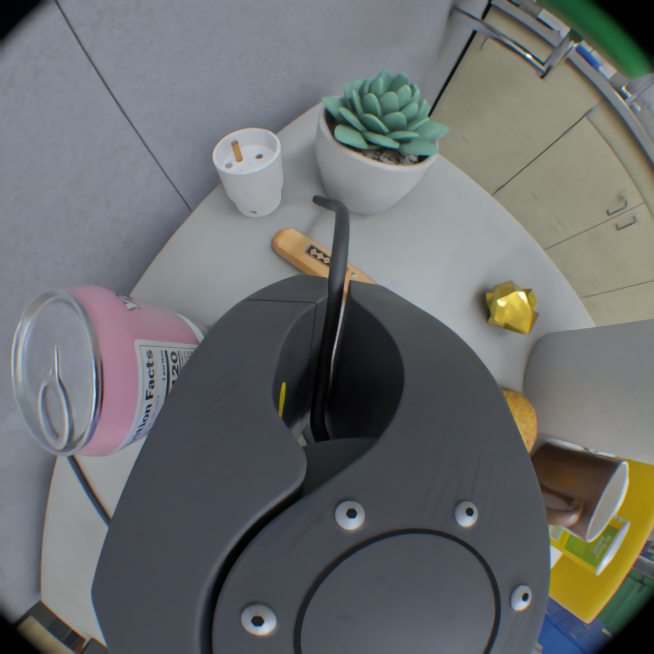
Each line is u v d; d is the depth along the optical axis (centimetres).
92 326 5.2
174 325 9.9
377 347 6.2
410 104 9.0
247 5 6.3
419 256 18.1
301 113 21.1
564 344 14.7
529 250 19.5
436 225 18.6
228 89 12.0
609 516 7.7
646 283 46.8
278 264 17.2
